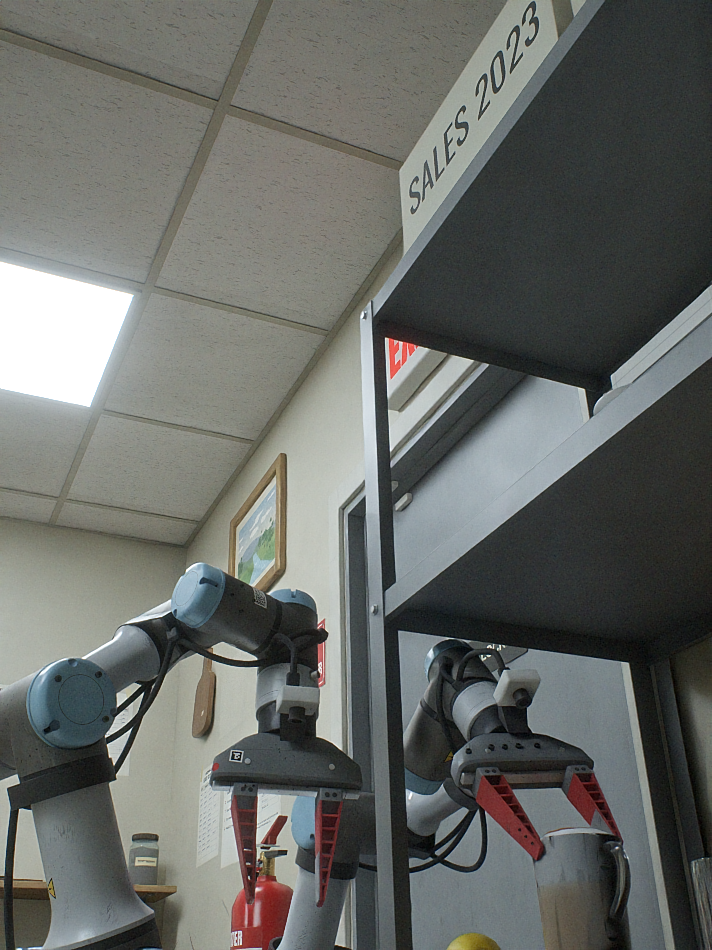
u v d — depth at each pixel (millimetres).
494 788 910
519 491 910
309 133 2112
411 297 1339
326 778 942
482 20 1893
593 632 1265
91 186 2233
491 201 1189
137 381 2891
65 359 2769
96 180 2218
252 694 2805
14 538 3592
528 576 1106
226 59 1955
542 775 956
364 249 2433
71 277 2474
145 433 3137
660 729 1256
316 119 2087
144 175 2209
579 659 1581
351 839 1229
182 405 3005
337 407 2597
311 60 1961
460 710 1037
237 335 2716
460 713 1036
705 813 1180
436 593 1142
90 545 3699
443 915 1811
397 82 2011
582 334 1419
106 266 2463
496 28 1266
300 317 2654
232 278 2513
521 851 1629
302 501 2715
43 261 2435
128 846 3277
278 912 2080
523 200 1189
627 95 1060
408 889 1026
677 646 1255
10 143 2122
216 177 2219
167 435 3151
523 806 1647
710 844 1164
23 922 3052
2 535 3579
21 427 3090
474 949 908
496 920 1657
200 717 3146
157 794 3390
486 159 1100
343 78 1999
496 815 900
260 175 2218
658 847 1176
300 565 2636
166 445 3203
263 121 2082
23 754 822
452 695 1060
